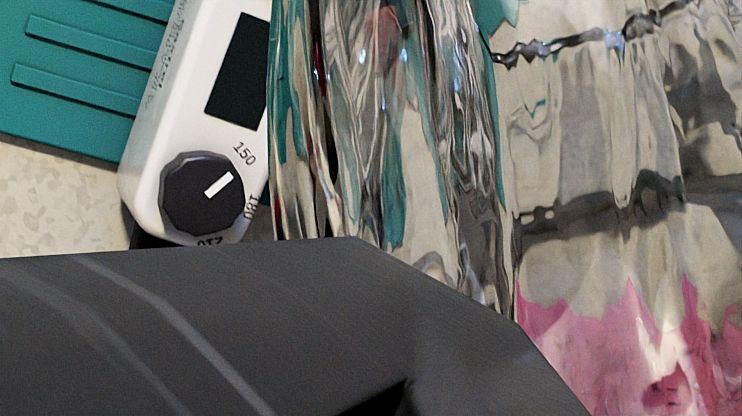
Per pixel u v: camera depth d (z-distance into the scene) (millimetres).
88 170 384
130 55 376
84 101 376
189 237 358
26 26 368
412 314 75
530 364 76
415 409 65
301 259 73
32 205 382
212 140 354
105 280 54
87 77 376
